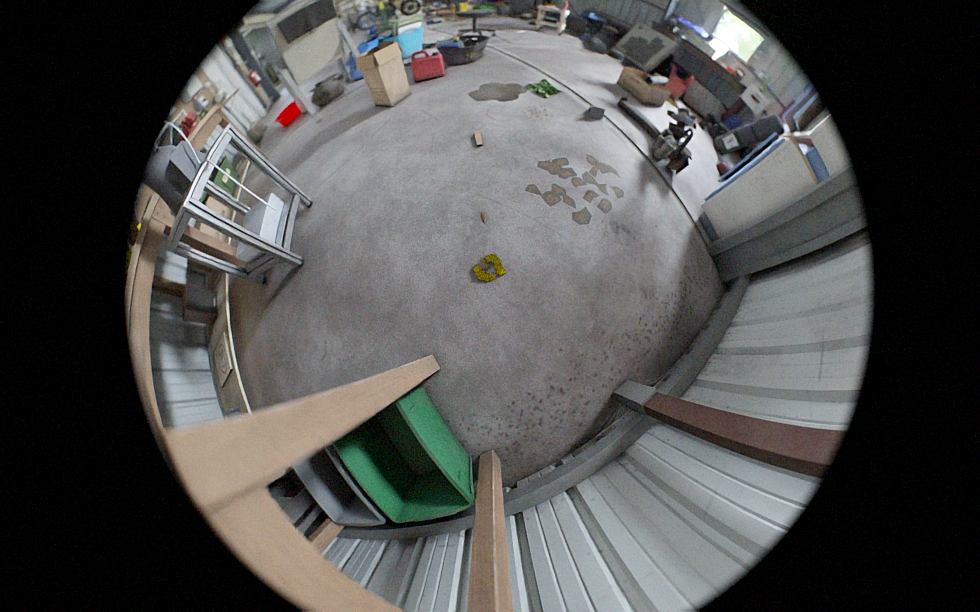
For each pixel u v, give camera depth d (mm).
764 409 174
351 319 678
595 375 675
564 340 696
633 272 755
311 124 928
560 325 705
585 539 231
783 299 308
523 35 1358
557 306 717
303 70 496
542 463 605
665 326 718
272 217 542
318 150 852
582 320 711
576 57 1223
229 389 377
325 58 557
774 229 359
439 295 709
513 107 924
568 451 616
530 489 452
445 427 585
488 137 860
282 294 676
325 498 337
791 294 269
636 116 953
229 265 422
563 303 720
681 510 166
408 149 836
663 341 705
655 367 684
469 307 706
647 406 472
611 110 989
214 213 199
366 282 707
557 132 890
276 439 79
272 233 550
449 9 1732
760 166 319
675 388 506
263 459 53
